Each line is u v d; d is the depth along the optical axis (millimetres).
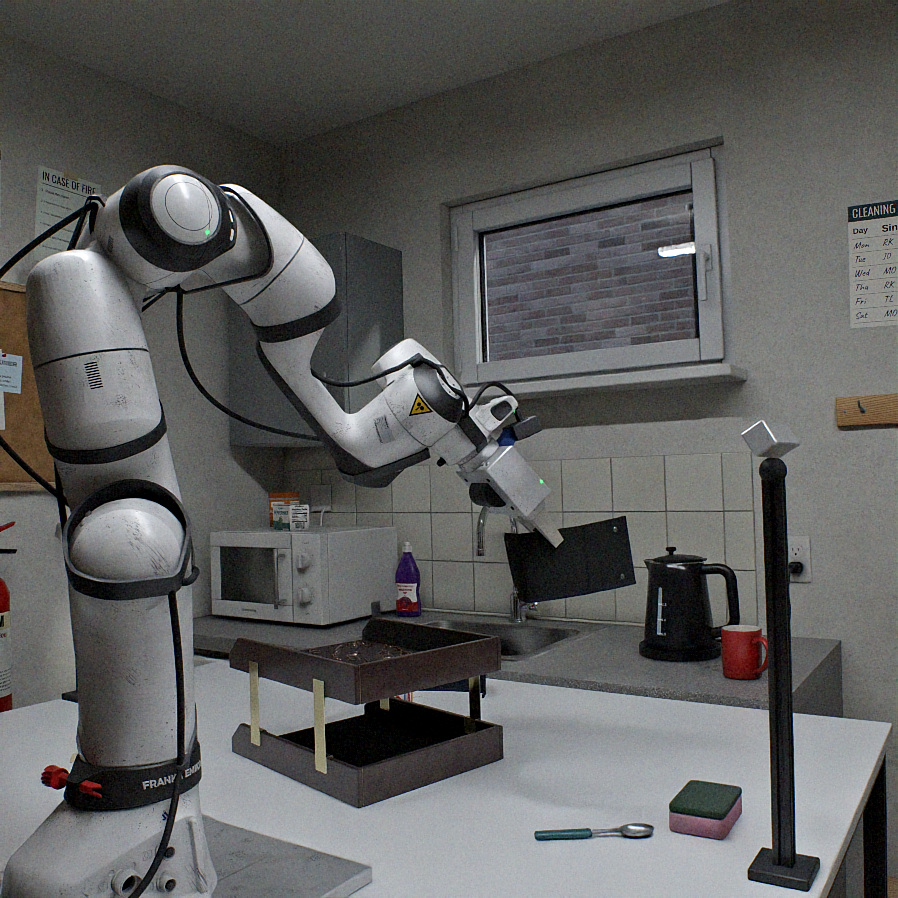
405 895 830
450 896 825
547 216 2531
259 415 2687
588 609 2364
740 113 2163
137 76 2505
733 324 2219
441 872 879
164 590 721
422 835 975
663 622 1853
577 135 2421
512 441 1206
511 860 903
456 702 1572
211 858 886
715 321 2224
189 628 804
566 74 2444
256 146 2992
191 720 821
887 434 1959
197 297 2742
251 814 1049
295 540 2412
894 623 1940
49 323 777
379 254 2660
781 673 842
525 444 2496
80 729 791
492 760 1224
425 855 921
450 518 2626
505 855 915
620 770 1175
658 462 2261
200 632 2362
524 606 2370
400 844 952
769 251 2118
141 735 774
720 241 2242
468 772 1188
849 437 2005
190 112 2746
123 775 763
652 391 2283
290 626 2433
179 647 738
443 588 2636
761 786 1090
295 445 2846
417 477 2700
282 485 3027
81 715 787
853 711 1984
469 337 2651
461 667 1192
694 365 2276
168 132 2669
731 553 2148
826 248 2042
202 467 2729
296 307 954
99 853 727
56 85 2343
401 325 2740
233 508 2830
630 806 1043
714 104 2201
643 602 2275
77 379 775
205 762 1254
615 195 2388
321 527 2699
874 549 1969
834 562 2018
